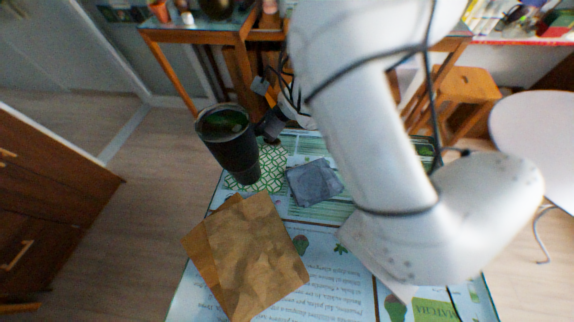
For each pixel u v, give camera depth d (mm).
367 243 387
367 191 148
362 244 396
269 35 1260
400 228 141
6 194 1050
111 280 1316
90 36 1711
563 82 1446
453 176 179
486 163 179
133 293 1270
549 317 1136
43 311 1236
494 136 959
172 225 1509
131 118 2205
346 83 123
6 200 1053
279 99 425
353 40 117
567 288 1208
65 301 1261
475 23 1203
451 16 160
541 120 1006
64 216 1304
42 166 1176
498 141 941
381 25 126
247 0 1189
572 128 969
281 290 371
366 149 132
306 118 359
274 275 385
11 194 1068
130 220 1544
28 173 1122
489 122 1013
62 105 2382
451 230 134
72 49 1959
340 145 148
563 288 1209
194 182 1716
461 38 903
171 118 2189
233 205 471
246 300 365
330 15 119
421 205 129
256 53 1458
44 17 1723
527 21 1185
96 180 1475
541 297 1187
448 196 163
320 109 148
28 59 2131
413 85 1790
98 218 1563
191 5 1120
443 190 169
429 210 127
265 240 423
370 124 124
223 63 1859
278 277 383
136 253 1405
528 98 1100
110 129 2123
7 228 1066
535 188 165
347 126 134
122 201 1638
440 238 132
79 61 2072
